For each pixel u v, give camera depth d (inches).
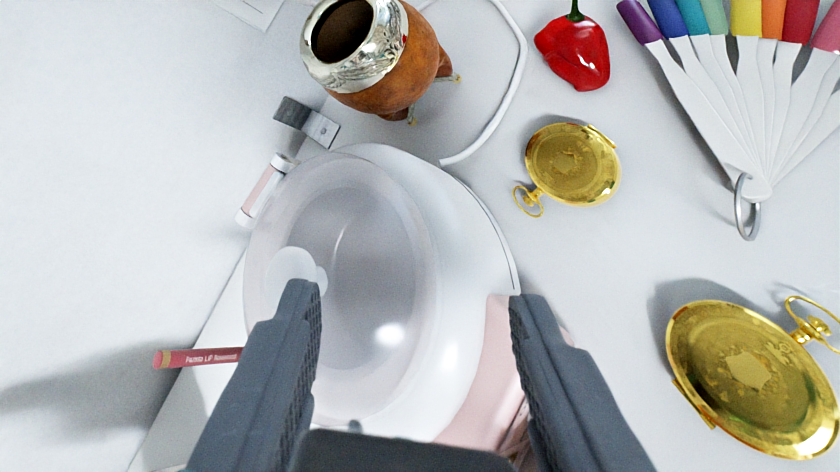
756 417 5.88
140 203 12.15
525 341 4.44
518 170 10.03
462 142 11.28
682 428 6.56
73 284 11.32
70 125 10.67
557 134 9.41
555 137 9.40
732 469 6.09
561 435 3.43
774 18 8.14
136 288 12.48
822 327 6.05
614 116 9.34
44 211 10.60
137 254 12.34
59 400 11.56
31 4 9.76
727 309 6.57
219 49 13.00
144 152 12.00
